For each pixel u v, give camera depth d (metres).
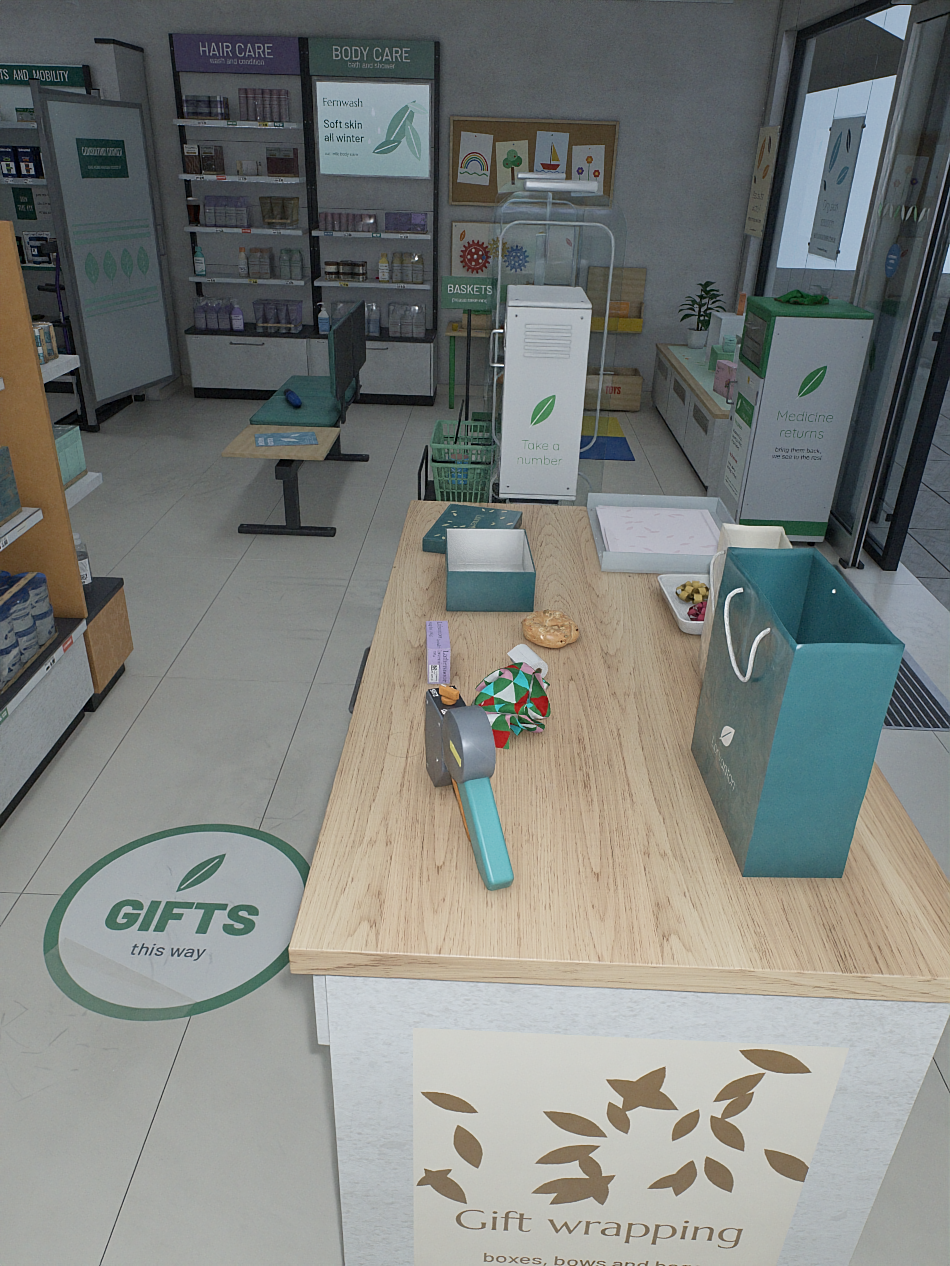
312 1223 1.484
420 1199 1.094
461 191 6.034
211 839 2.302
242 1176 1.549
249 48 5.625
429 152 5.889
